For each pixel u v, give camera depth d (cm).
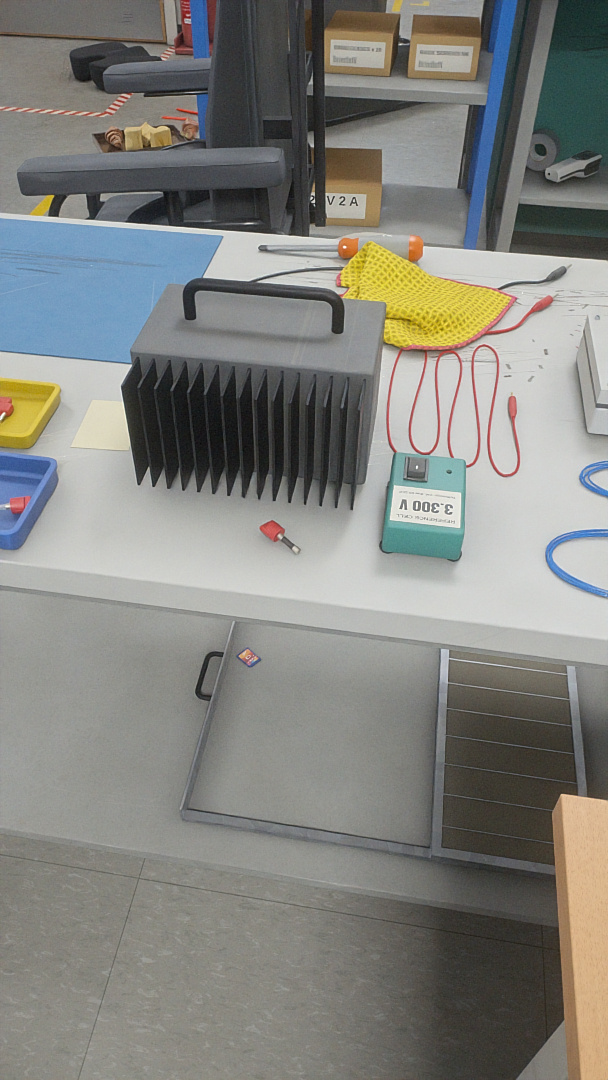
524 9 233.6
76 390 78.6
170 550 63.4
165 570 61.9
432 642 66.2
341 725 117.0
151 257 98.1
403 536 61.3
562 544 64.1
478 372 81.3
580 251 277.6
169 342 63.3
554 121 251.9
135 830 105.7
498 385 79.7
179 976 115.4
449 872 102.0
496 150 275.0
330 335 64.2
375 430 74.4
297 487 68.7
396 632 60.6
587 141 254.3
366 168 245.1
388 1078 106.8
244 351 62.5
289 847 104.2
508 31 197.1
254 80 130.0
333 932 119.8
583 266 97.5
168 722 117.2
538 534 64.9
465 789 108.5
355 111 367.1
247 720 117.5
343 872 101.9
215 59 128.7
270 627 129.7
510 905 99.2
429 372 81.2
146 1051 108.9
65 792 109.4
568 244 278.4
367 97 212.6
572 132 253.3
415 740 115.3
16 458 68.1
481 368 81.8
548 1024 111.4
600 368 72.5
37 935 119.2
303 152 137.9
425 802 108.7
